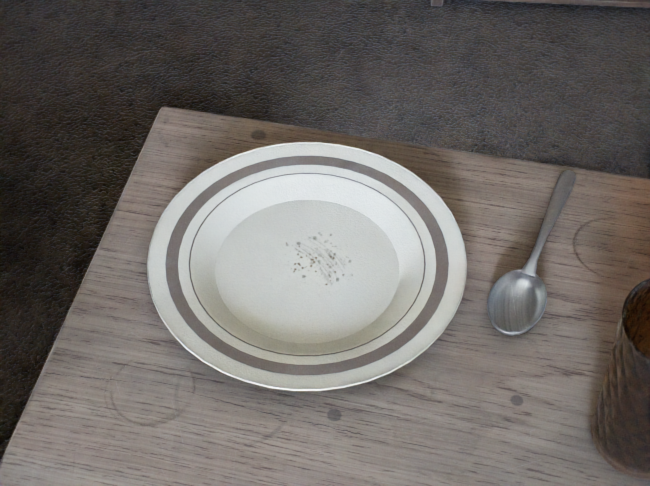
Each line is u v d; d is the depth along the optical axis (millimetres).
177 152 853
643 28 2012
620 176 839
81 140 1803
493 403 703
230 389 709
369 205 805
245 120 877
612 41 1987
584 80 1915
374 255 778
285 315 742
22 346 1527
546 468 673
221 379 714
